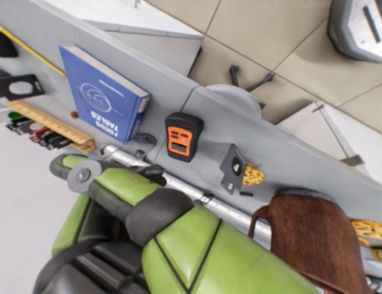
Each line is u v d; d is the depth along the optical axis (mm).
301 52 656
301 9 561
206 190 491
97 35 200
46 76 327
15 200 493
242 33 684
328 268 176
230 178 220
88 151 562
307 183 266
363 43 433
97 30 211
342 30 431
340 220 216
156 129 321
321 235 204
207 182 437
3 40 268
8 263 404
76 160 58
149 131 339
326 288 210
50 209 511
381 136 684
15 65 342
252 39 687
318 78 705
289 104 851
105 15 329
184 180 498
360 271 180
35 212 492
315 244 198
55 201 531
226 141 263
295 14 576
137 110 254
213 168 357
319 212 226
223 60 805
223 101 212
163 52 527
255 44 697
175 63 656
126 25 342
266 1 579
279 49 677
